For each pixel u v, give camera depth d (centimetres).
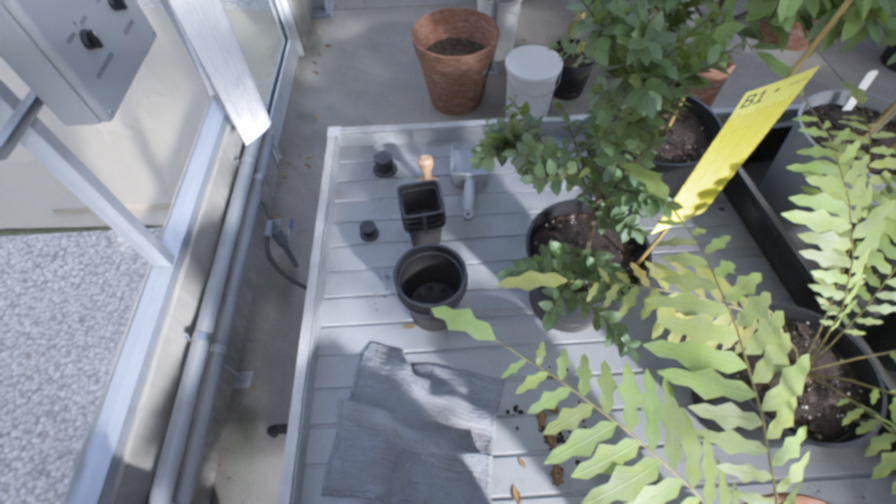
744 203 98.8
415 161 113.7
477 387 82.2
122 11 96.5
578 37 271.5
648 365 84.1
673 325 40.5
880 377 63.0
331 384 83.3
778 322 41.4
